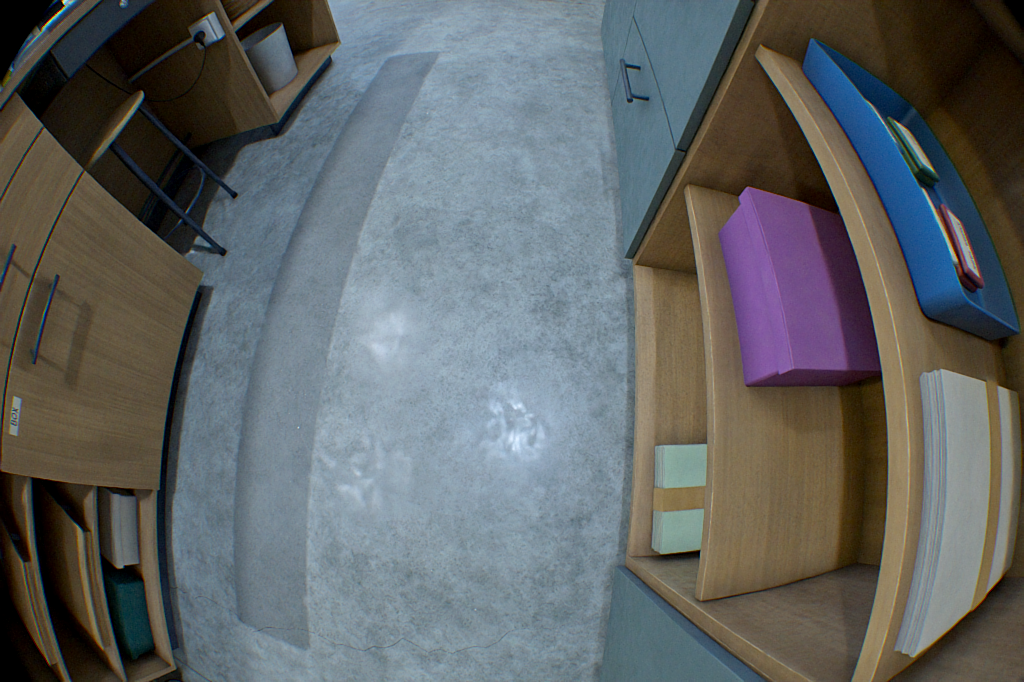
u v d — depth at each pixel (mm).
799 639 190
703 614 299
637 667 377
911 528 114
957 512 96
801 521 356
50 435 244
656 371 679
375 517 677
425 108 1004
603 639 616
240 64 627
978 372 143
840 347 314
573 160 942
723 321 426
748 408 396
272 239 855
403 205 884
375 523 673
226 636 543
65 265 273
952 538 92
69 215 254
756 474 374
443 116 991
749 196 368
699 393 669
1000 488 96
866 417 389
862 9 134
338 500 681
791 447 383
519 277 831
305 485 685
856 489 366
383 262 835
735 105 333
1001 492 96
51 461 237
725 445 384
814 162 375
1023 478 97
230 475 675
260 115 853
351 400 742
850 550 340
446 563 658
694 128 406
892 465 138
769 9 194
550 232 868
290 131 991
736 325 426
